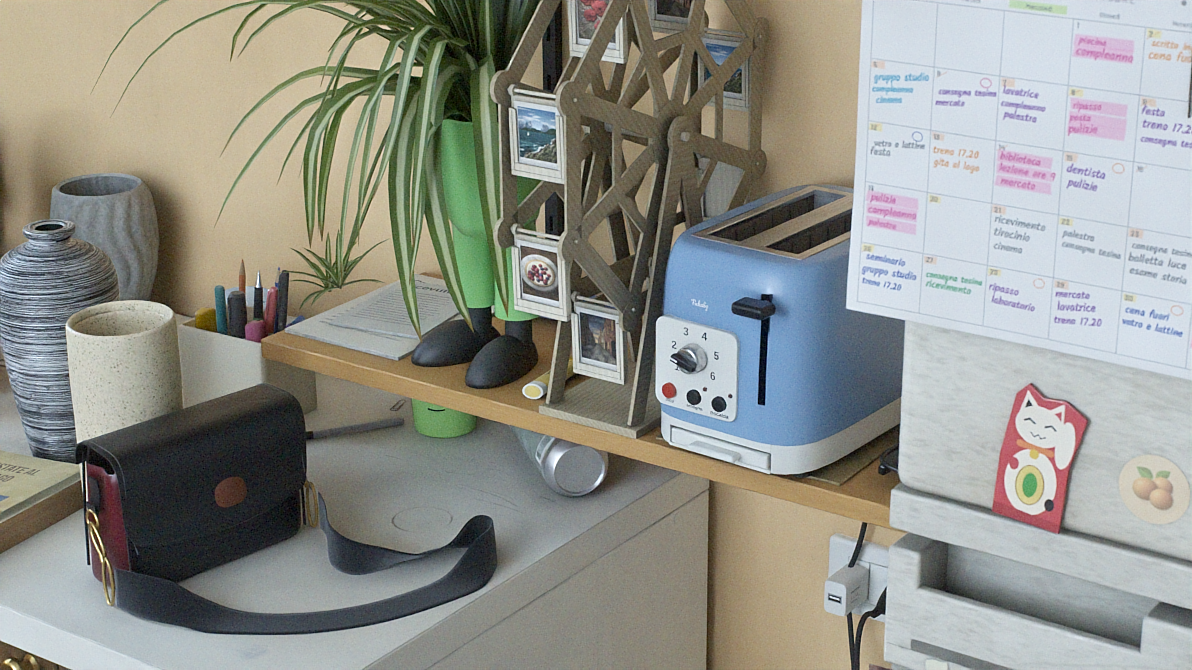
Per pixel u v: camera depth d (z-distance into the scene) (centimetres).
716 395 176.3
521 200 194.1
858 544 205.7
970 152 118.9
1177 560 120.0
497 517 200.1
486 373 196.9
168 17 243.2
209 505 187.0
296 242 241.8
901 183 122.0
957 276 121.5
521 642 191.2
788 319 171.0
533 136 173.7
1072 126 114.8
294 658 174.6
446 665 182.0
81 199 241.6
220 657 174.9
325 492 205.8
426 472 210.2
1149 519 119.6
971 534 126.9
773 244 176.2
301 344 208.5
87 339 189.2
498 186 187.6
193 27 241.3
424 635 178.8
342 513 201.2
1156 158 112.6
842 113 194.8
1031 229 118.1
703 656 220.7
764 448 175.4
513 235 178.8
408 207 190.7
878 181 122.9
